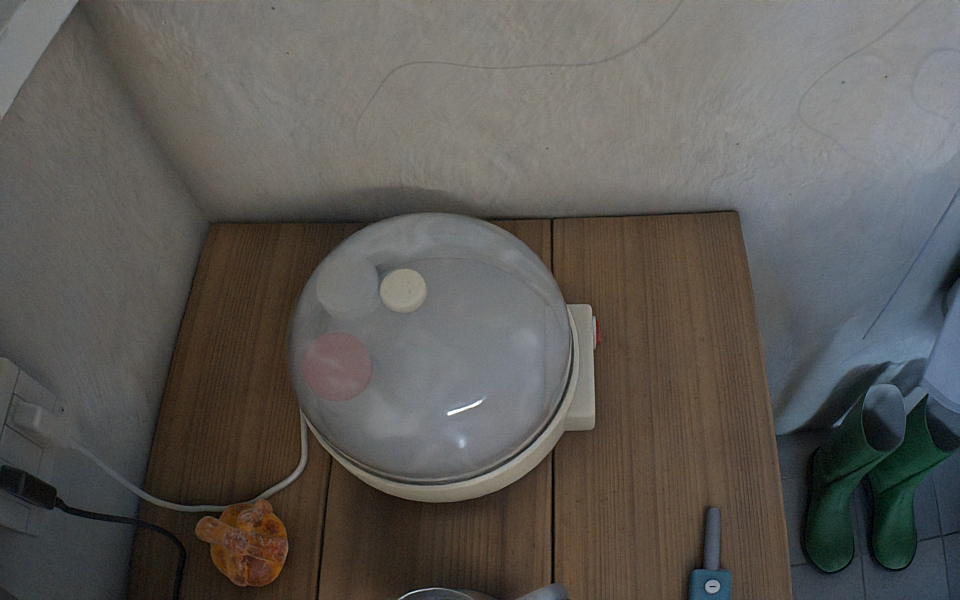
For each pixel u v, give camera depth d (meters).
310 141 0.674
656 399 0.607
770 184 0.715
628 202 0.739
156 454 0.579
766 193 0.727
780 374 1.104
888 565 1.112
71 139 0.522
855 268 0.848
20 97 0.452
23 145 0.455
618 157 0.685
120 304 0.581
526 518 0.541
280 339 0.667
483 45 0.580
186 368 0.645
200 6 0.544
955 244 0.815
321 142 0.674
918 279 0.879
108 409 0.535
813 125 0.647
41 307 0.463
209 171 0.712
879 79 0.599
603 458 0.573
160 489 0.555
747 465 0.556
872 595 1.102
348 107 0.637
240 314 0.687
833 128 0.649
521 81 0.611
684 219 0.737
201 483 0.562
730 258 0.701
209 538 0.489
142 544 0.514
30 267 0.455
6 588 0.336
